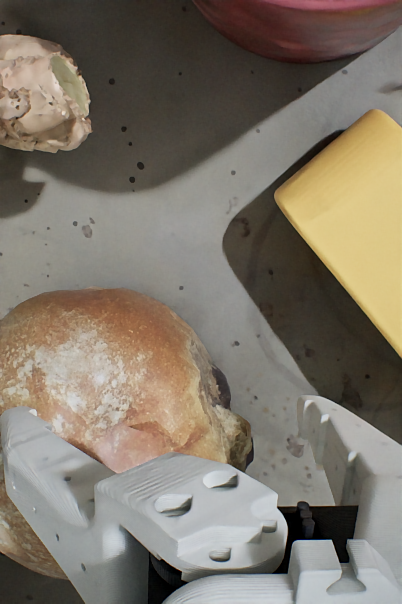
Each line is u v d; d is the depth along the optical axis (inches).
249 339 8.89
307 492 9.32
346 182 6.85
